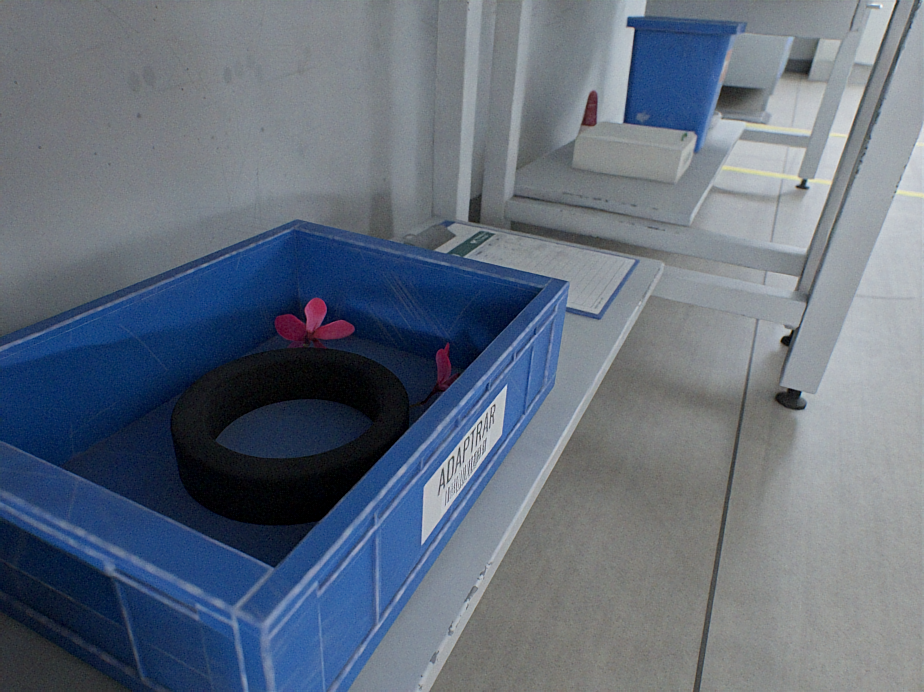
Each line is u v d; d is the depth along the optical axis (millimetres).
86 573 326
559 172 1414
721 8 1687
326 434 528
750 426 934
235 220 804
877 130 789
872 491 823
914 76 753
